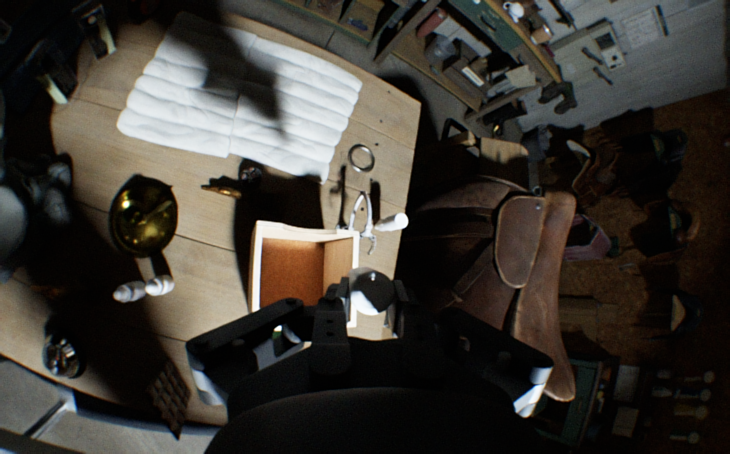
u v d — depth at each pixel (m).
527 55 1.172
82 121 0.224
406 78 1.675
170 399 0.220
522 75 1.256
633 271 1.489
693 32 0.564
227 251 0.347
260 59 0.379
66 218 0.193
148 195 0.289
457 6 1.005
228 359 0.075
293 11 1.265
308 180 0.423
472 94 1.753
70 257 0.214
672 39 0.737
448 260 0.536
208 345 0.071
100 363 0.219
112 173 0.259
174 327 0.293
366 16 1.465
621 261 1.606
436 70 1.563
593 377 1.236
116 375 0.230
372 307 0.137
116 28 0.236
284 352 0.103
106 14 0.212
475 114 1.838
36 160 0.162
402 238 0.674
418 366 0.063
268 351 0.093
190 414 0.279
